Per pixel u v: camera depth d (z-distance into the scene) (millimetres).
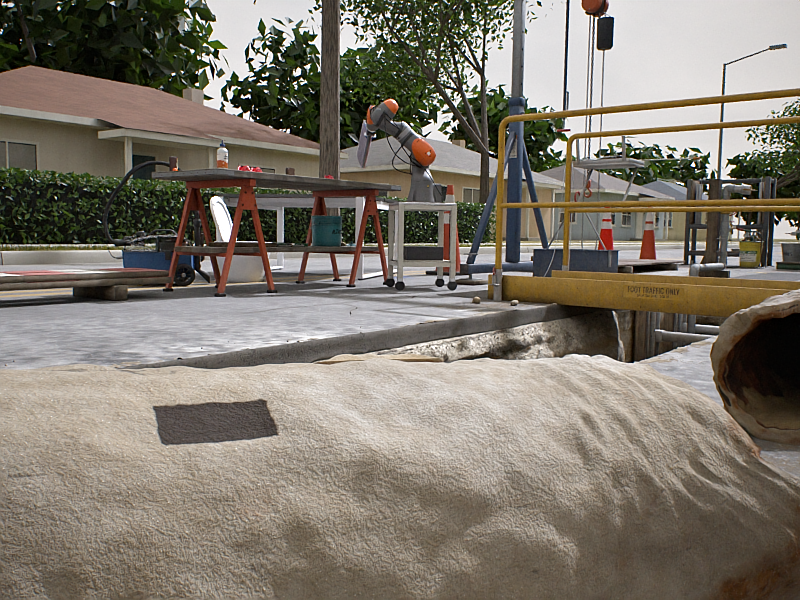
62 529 414
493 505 542
